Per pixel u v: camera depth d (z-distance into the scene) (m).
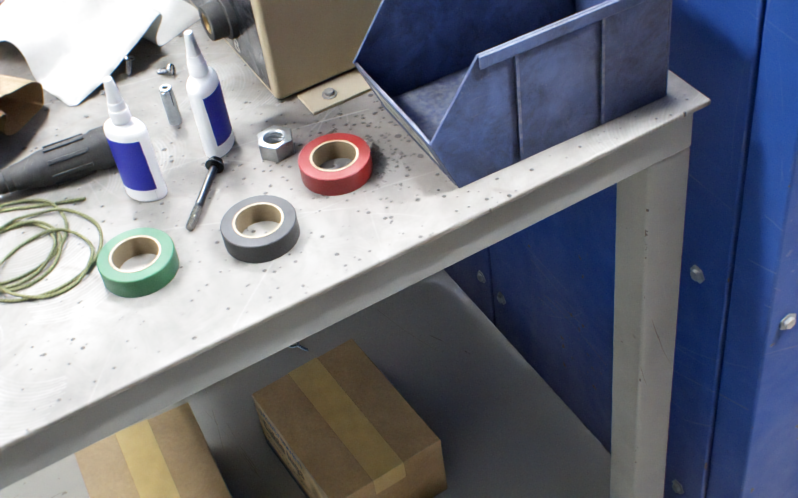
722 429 1.443
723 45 1.109
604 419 1.753
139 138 0.986
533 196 1.022
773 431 1.415
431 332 1.778
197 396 1.735
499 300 1.906
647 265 1.177
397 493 1.513
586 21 0.958
